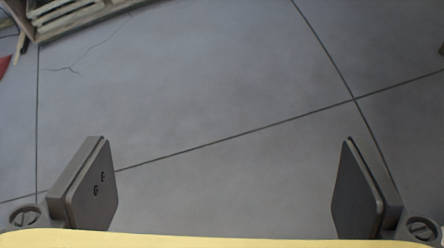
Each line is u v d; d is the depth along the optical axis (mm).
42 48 2172
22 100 2016
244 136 1366
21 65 2179
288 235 1120
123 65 1818
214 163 1372
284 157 1253
